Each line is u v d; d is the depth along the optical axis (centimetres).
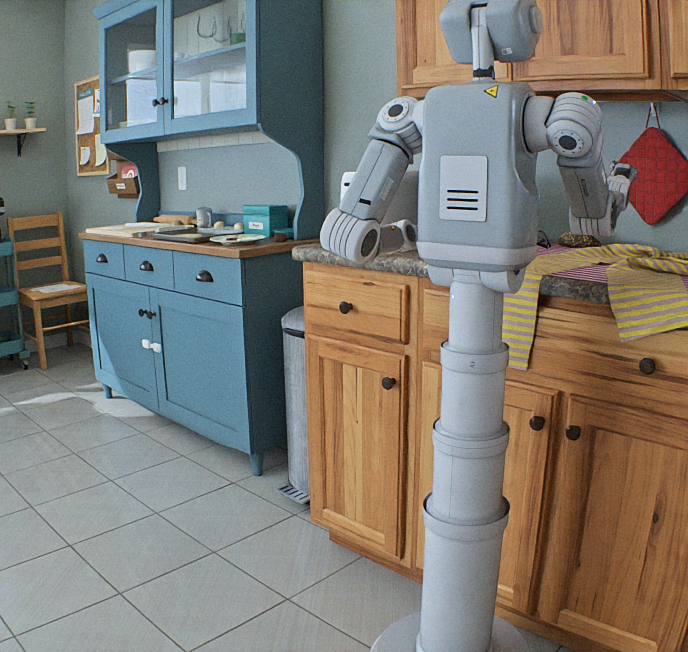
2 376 361.5
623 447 121.0
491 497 114.1
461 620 118.4
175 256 251.4
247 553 194.2
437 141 103.1
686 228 161.5
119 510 217.4
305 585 178.3
